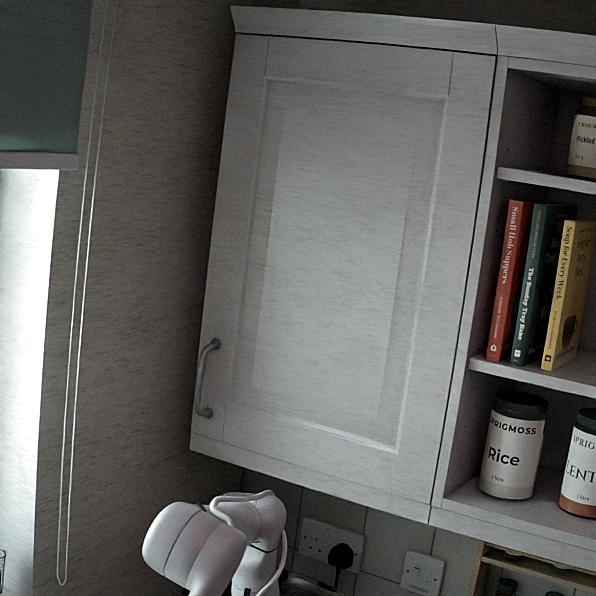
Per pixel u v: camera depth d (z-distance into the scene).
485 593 1.918
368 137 1.619
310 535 2.098
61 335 1.601
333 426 1.706
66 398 1.589
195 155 1.821
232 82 1.737
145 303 1.779
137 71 1.633
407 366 1.627
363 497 1.684
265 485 2.154
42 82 1.422
